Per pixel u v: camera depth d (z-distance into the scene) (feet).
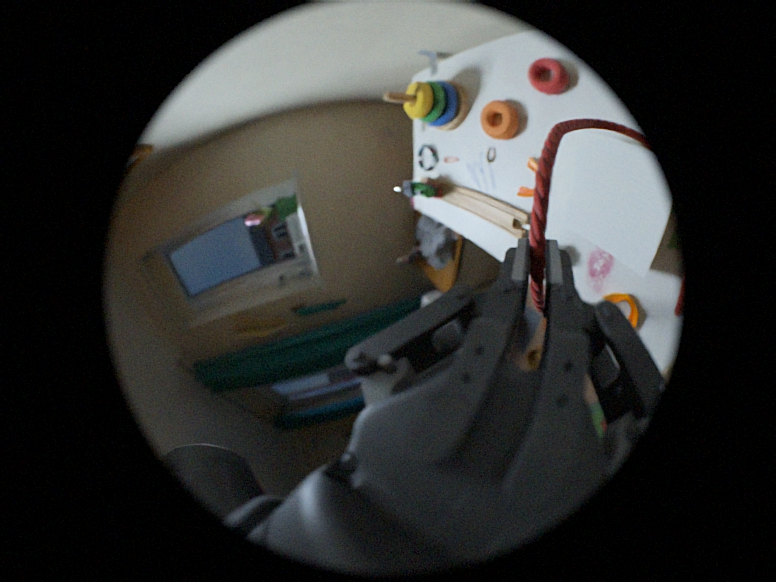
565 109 0.249
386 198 2.728
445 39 0.360
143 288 1.201
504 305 0.192
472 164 0.853
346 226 2.743
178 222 1.324
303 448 6.078
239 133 1.231
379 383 0.215
